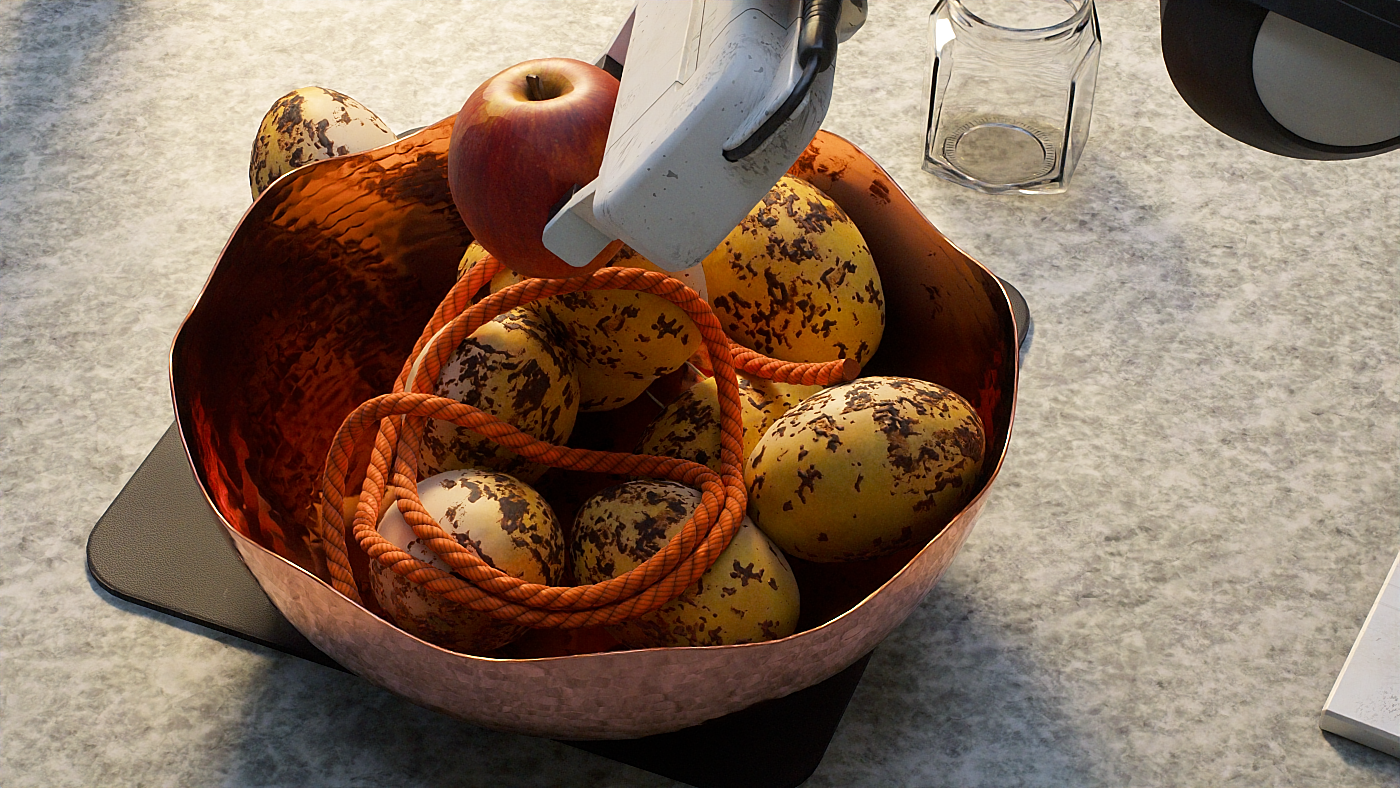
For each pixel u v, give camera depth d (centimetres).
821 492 111.2
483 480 112.5
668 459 115.3
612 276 112.9
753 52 92.5
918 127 140.8
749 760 113.6
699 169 93.3
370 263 124.1
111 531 120.9
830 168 123.1
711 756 113.6
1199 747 115.0
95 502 122.5
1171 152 140.0
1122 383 129.0
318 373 122.2
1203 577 121.2
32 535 121.2
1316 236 136.1
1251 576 121.3
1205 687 117.2
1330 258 135.0
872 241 122.9
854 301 118.8
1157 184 138.3
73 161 137.5
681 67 96.2
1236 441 126.7
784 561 113.1
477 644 112.3
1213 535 122.9
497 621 111.1
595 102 103.1
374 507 116.0
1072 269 134.1
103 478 123.5
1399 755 114.6
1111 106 142.2
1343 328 131.8
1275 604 120.3
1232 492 124.6
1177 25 88.7
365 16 145.6
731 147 92.4
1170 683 117.3
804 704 115.5
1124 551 122.1
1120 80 143.6
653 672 103.1
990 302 116.9
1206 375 129.5
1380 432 127.3
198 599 118.5
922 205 136.9
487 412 114.2
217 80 141.8
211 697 115.5
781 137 92.9
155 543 120.5
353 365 123.3
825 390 113.7
